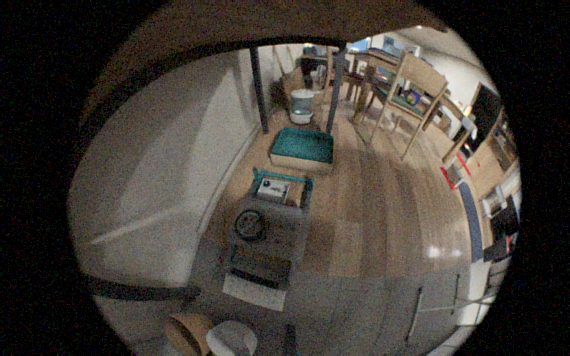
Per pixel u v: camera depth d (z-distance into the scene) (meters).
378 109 1.431
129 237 0.173
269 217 0.603
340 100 1.459
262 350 0.292
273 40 0.381
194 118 0.397
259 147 0.924
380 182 0.762
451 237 0.493
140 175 0.223
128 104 0.096
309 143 0.837
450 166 0.731
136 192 0.213
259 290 0.471
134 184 0.202
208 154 0.556
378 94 0.712
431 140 1.188
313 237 0.602
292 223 0.588
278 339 0.337
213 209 0.662
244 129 0.822
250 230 0.545
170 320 0.207
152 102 0.181
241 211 0.617
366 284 0.466
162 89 0.192
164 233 0.342
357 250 0.558
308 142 0.842
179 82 0.242
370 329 0.325
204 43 0.158
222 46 0.253
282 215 0.608
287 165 0.795
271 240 0.548
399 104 0.567
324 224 0.633
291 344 0.231
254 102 0.827
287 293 0.468
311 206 0.684
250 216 0.605
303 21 0.132
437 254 0.462
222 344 0.249
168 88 0.213
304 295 0.462
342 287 0.472
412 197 0.698
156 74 0.110
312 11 0.073
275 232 0.567
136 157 0.194
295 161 0.748
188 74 0.257
